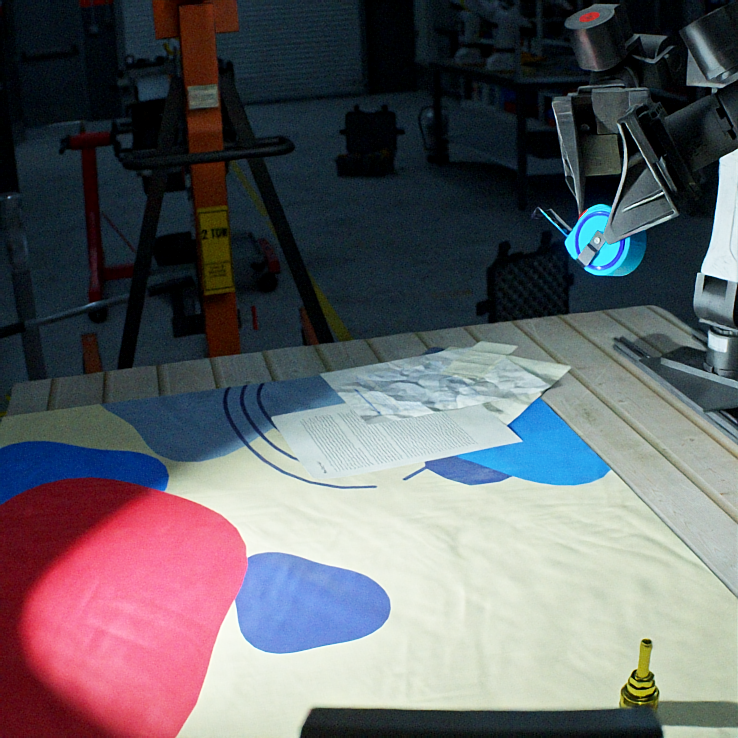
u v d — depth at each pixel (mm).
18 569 1058
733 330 1352
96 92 12522
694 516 1094
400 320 4380
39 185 8302
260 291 4899
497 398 1426
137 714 832
